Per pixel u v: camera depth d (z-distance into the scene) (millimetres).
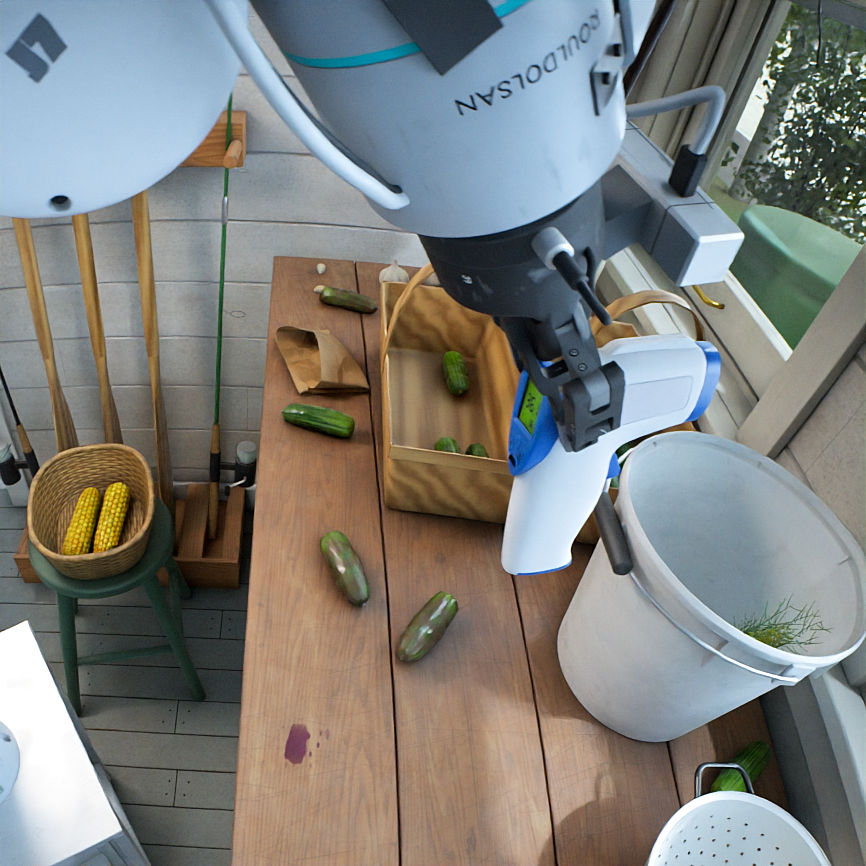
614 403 244
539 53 117
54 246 1146
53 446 1657
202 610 1678
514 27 110
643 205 200
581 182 157
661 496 603
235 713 1545
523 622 716
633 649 542
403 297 699
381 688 672
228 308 1285
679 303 620
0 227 1100
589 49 120
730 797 510
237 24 101
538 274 204
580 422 255
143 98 120
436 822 606
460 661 689
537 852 593
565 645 668
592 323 677
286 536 763
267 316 1300
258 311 1289
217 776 1471
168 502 1559
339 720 654
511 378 806
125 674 1587
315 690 669
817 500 511
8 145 123
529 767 633
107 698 1556
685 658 494
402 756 637
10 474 1530
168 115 126
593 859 589
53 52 105
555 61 120
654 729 612
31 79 109
